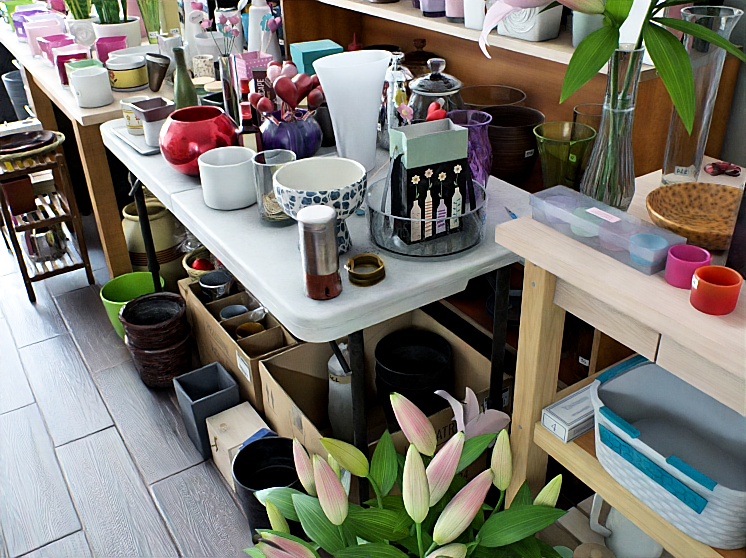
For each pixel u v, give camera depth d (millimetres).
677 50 983
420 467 922
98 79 2044
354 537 1083
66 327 2457
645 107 1310
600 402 1067
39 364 2275
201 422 1822
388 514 1088
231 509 1738
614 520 1363
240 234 1354
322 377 1885
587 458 1142
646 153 1367
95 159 2203
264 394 1784
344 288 1171
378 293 1154
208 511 1734
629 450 1030
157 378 2119
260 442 1541
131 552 1637
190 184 1576
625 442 1032
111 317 2290
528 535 1032
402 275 1201
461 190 1267
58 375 2222
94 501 1773
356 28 2505
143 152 1727
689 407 1171
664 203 1092
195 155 1531
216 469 1858
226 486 1806
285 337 1920
